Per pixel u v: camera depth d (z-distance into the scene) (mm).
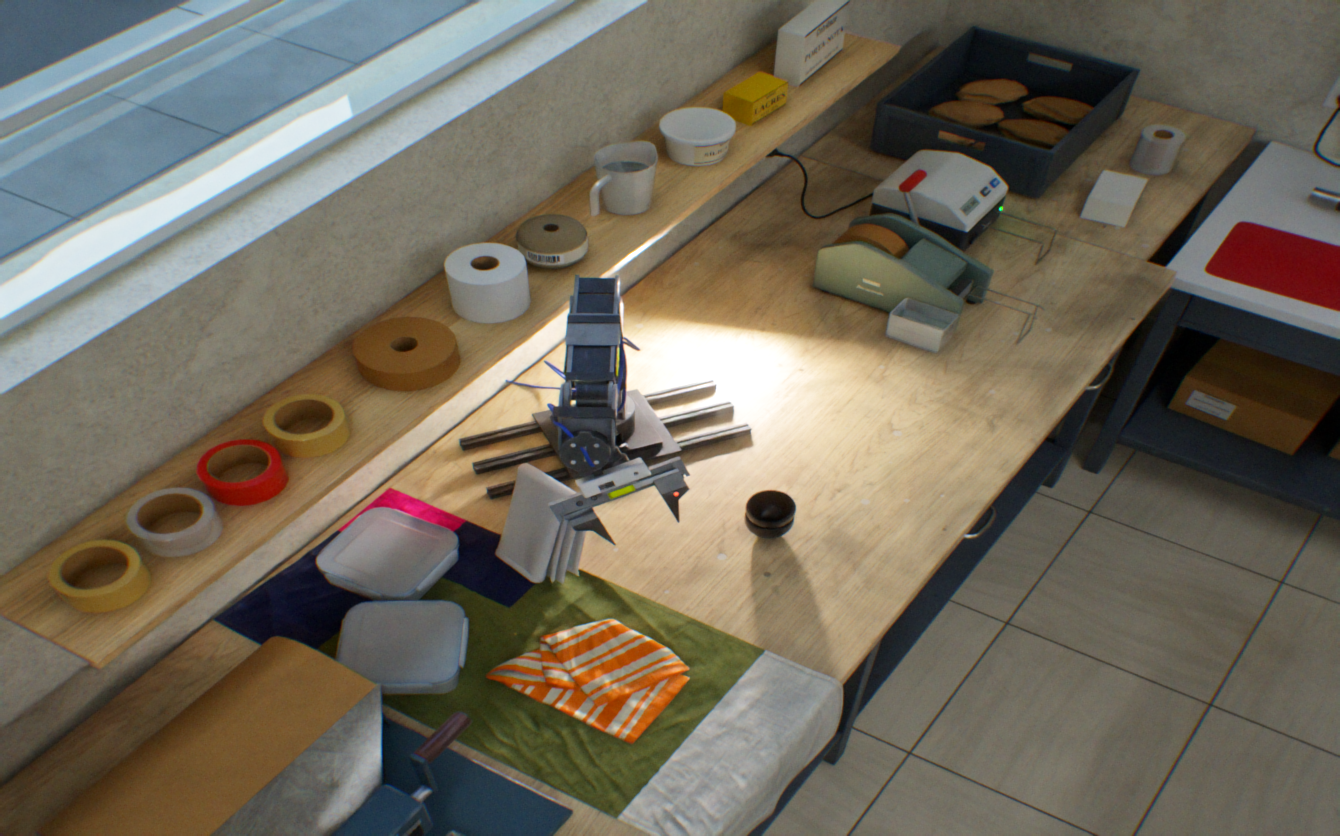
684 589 2178
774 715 2015
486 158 2062
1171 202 2936
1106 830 2770
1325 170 3078
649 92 2357
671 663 2072
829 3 2505
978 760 2878
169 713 2001
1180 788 2840
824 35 2500
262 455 1810
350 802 1677
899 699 2981
